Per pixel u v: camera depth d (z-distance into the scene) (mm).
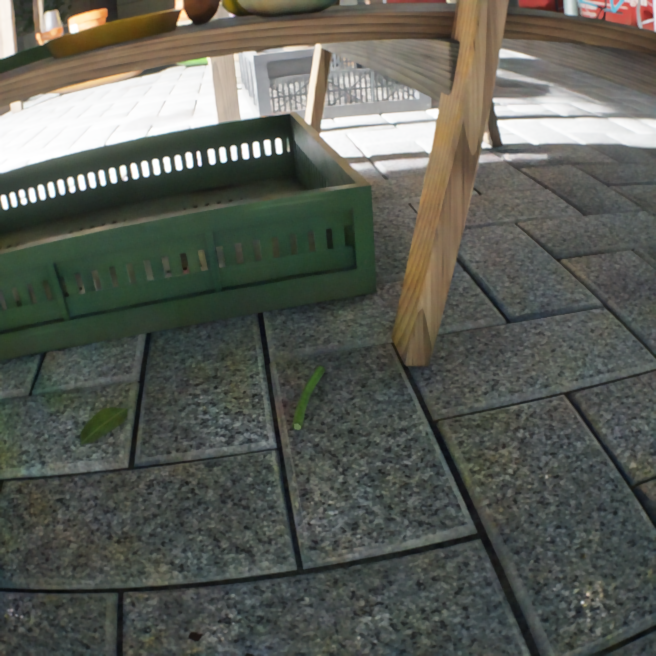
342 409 447
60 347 551
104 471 411
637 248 645
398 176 918
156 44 371
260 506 370
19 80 361
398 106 1329
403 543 337
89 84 2690
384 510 359
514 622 277
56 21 2740
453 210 413
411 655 268
